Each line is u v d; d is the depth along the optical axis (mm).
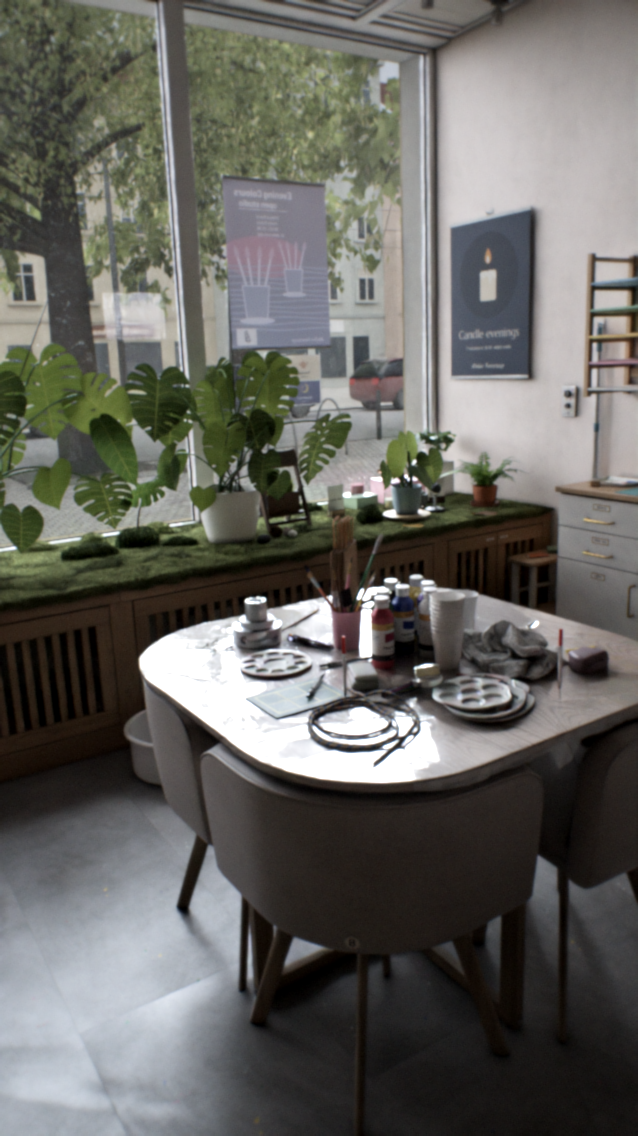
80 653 3559
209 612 3339
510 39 4054
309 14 3981
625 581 3458
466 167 4434
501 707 1631
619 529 3443
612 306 3804
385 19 4091
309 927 1496
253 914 1868
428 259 4732
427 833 1403
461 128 4420
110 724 3191
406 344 5081
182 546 3669
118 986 1987
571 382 4069
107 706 3172
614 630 3545
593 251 3844
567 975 1789
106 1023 1875
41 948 2129
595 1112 1603
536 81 3963
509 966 1780
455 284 4610
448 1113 1615
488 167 4303
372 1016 1865
